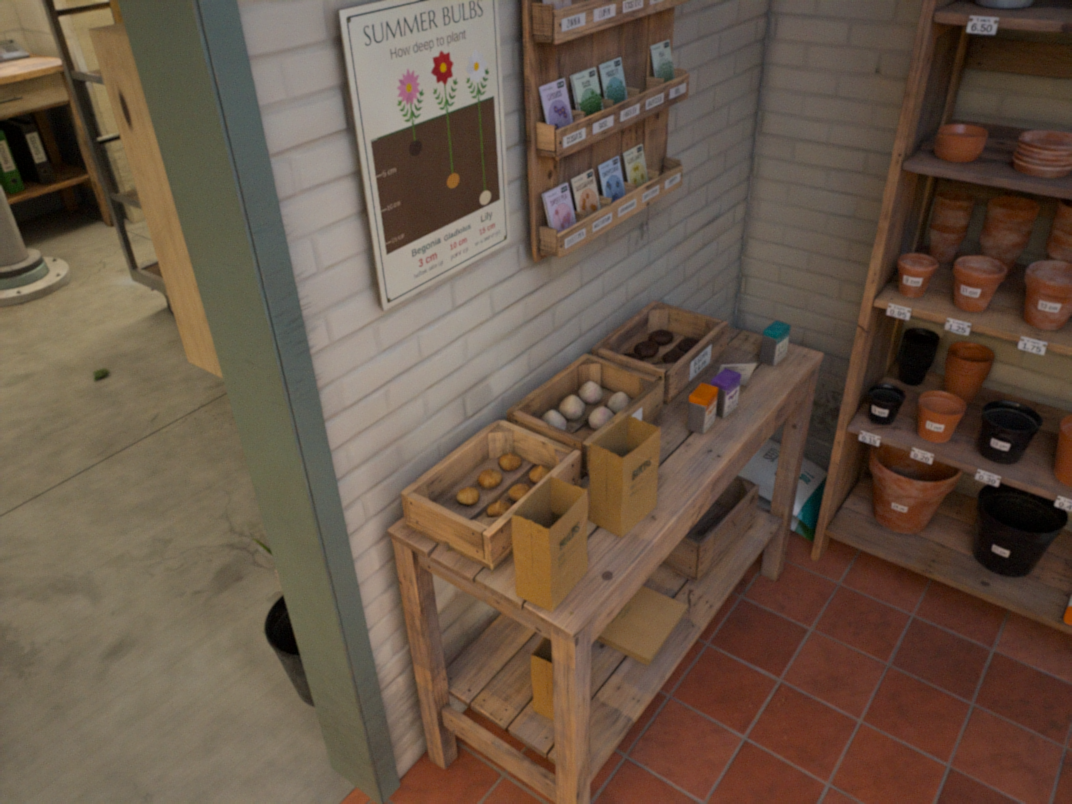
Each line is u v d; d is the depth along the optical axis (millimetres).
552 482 1441
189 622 2411
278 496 1497
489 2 1389
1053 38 1931
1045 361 2265
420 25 1286
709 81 2129
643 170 1910
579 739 1579
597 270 1978
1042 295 1845
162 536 2715
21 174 4803
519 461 1713
